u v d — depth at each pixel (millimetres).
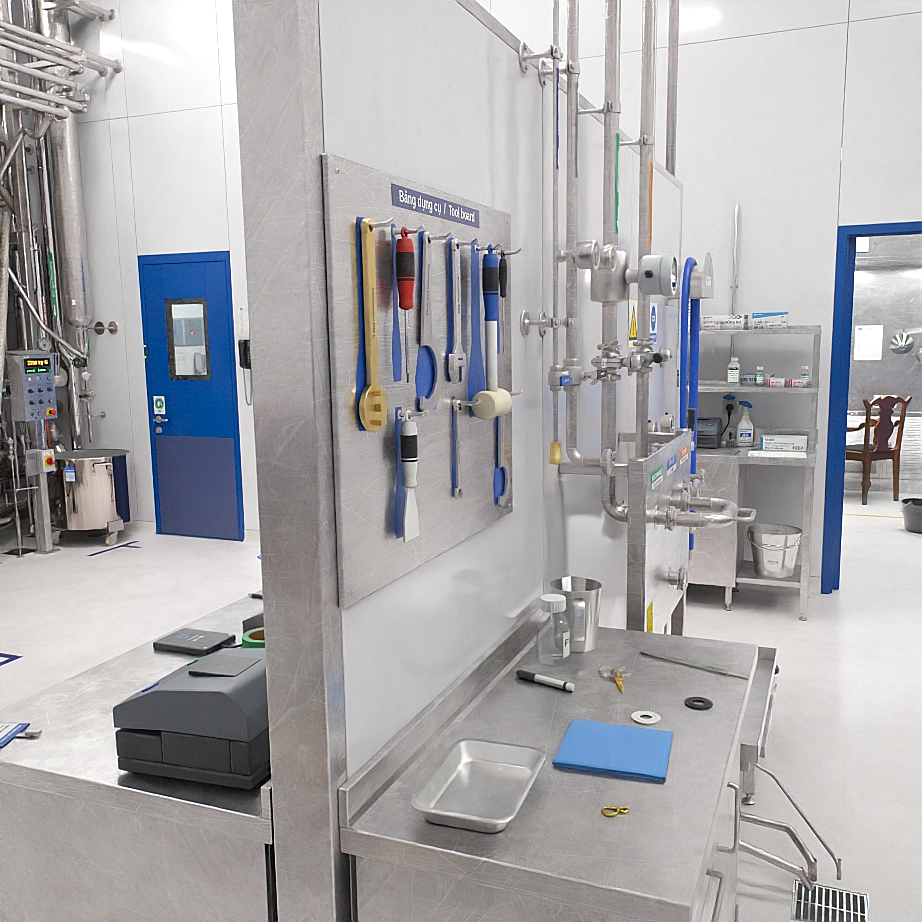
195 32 6549
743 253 5353
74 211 6947
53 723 1680
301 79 1141
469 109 1650
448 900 1270
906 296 8382
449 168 1578
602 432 2352
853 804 3074
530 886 1205
